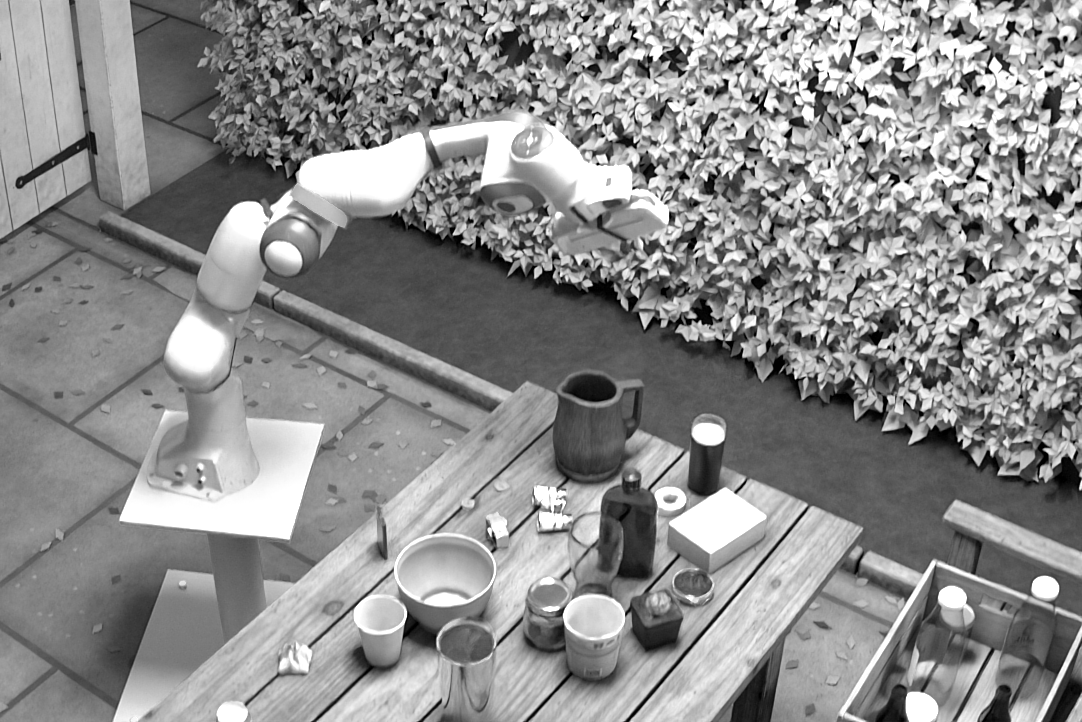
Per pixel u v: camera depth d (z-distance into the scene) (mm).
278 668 2624
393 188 2757
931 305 3985
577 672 2619
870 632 3724
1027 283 3858
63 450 4163
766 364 4442
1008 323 3882
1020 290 3843
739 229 4201
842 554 2864
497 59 4466
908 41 3667
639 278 4648
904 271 3986
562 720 2554
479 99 4572
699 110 4067
